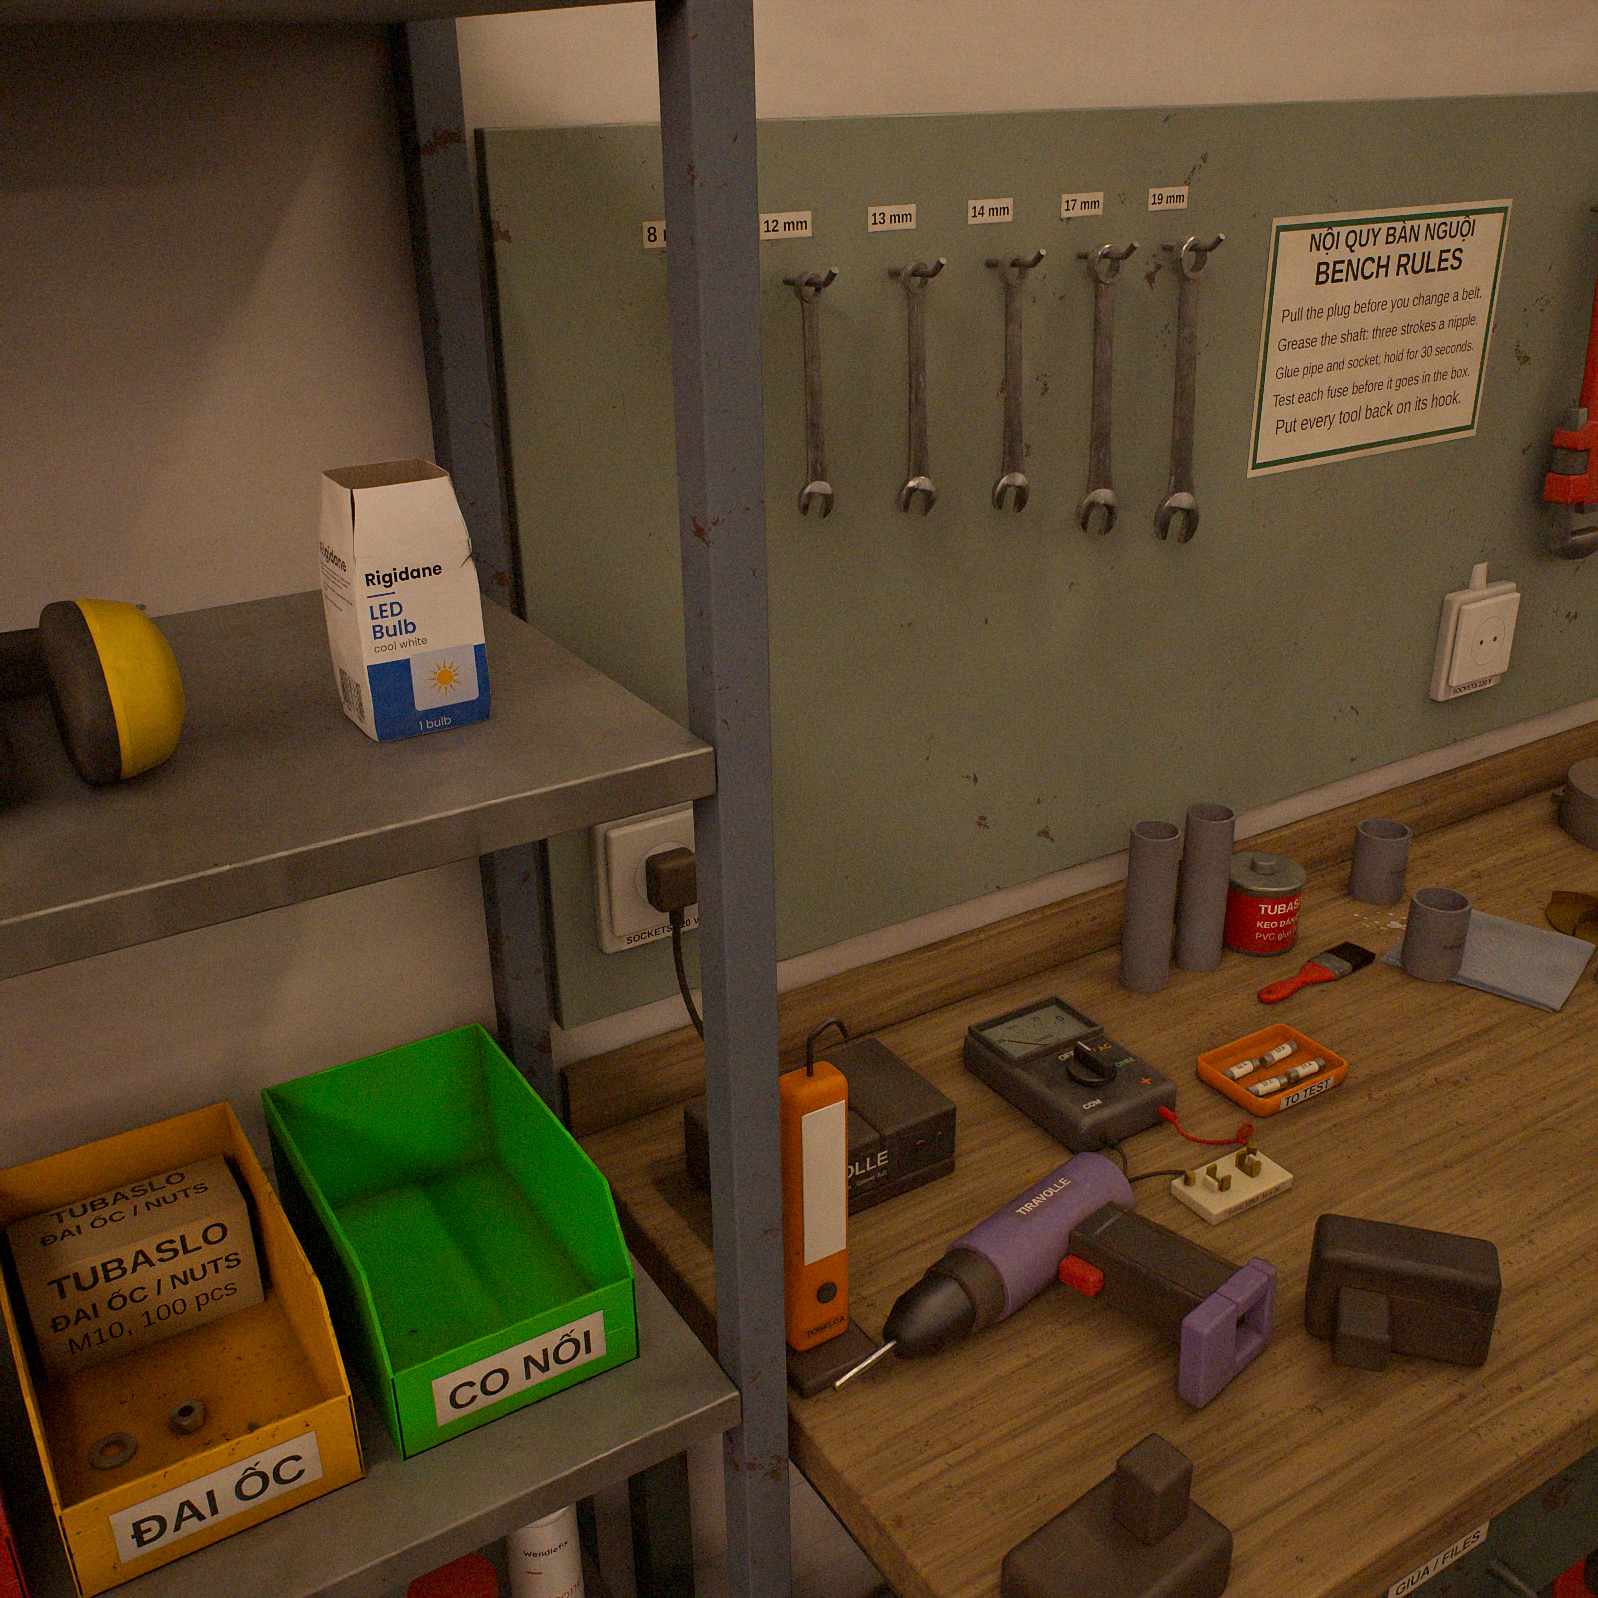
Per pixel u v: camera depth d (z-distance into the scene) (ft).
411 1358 3.094
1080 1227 3.473
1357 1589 2.906
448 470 3.241
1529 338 4.947
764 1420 3.082
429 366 3.195
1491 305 4.796
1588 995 4.617
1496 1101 4.155
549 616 3.503
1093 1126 3.930
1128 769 4.660
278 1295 3.229
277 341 3.075
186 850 2.169
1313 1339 3.392
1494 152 4.577
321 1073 3.364
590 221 3.245
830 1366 3.287
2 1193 3.085
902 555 3.956
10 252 2.791
